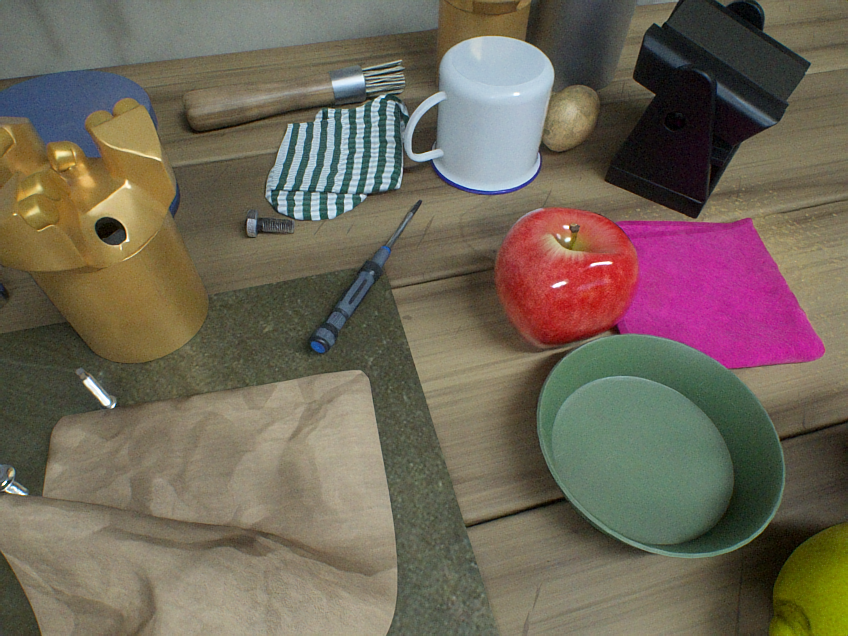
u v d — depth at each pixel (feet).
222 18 1.687
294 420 1.002
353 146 1.427
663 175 1.330
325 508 0.908
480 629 0.825
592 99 1.397
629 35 1.869
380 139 1.431
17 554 0.713
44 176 0.774
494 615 0.847
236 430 0.977
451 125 1.300
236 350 1.097
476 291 1.213
